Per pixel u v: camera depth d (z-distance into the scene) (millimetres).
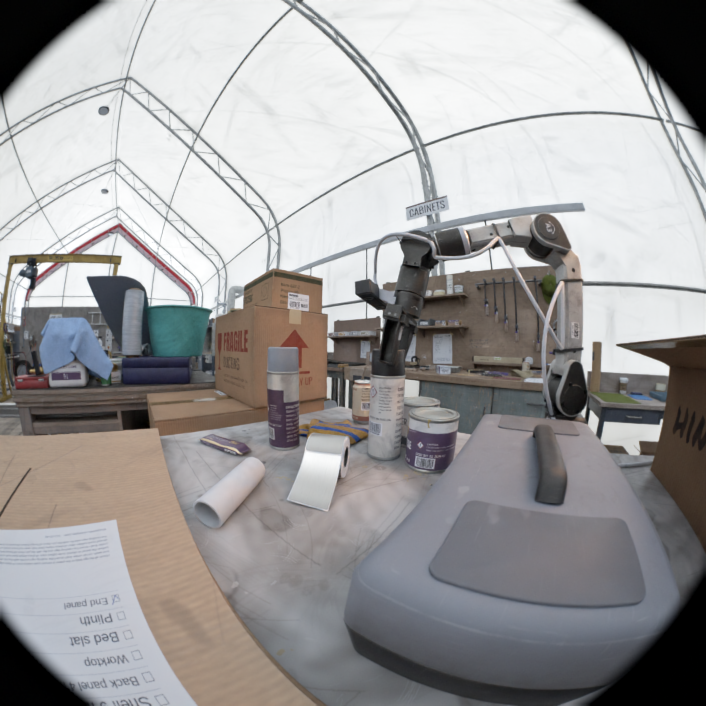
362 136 2832
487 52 887
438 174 2533
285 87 2265
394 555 90
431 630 52
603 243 1261
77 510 128
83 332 620
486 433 249
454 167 2352
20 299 4232
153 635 51
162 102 2425
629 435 1107
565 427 220
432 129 2253
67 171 2625
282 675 52
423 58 1354
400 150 2728
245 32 1196
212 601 100
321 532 232
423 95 1885
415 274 406
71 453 227
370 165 3153
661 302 818
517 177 1814
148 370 857
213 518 227
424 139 2420
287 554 192
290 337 793
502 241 326
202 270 9352
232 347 823
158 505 197
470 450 208
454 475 164
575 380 270
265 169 4028
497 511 108
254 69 1941
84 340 629
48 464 167
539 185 1649
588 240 1387
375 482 349
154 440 374
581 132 970
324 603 133
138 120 2837
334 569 175
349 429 533
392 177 3026
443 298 2271
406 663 55
